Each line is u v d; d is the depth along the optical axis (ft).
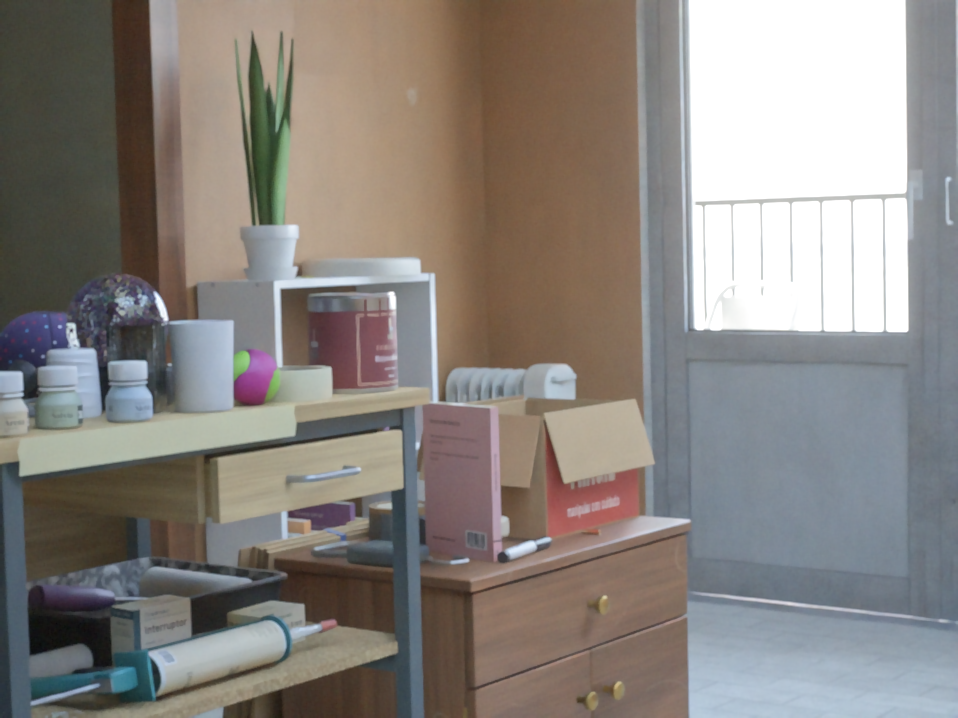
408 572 7.455
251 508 6.670
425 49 15.479
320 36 14.406
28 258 20.013
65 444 5.951
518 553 8.238
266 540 13.043
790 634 13.828
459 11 15.850
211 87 13.452
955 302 13.727
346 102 14.672
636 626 8.893
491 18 16.010
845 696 11.935
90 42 19.171
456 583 7.823
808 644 13.475
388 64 15.088
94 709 6.508
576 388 15.728
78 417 6.139
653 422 15.414
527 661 8.152
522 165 15.915
